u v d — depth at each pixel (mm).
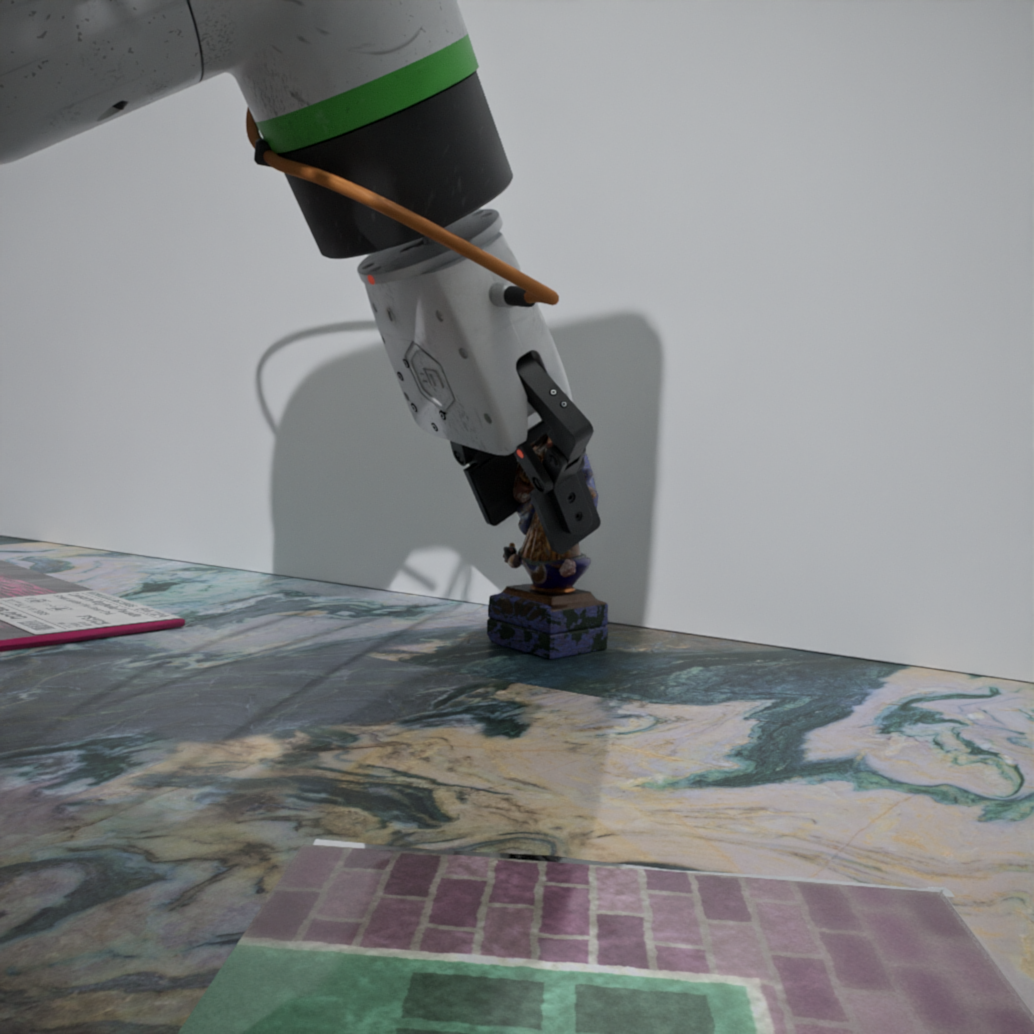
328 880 281
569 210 655
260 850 303
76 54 372
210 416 802
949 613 571
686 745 420
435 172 443
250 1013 219
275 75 423
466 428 519
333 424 750
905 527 578
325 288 745
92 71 380
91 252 848
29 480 901
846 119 576
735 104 603
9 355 901
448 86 436
